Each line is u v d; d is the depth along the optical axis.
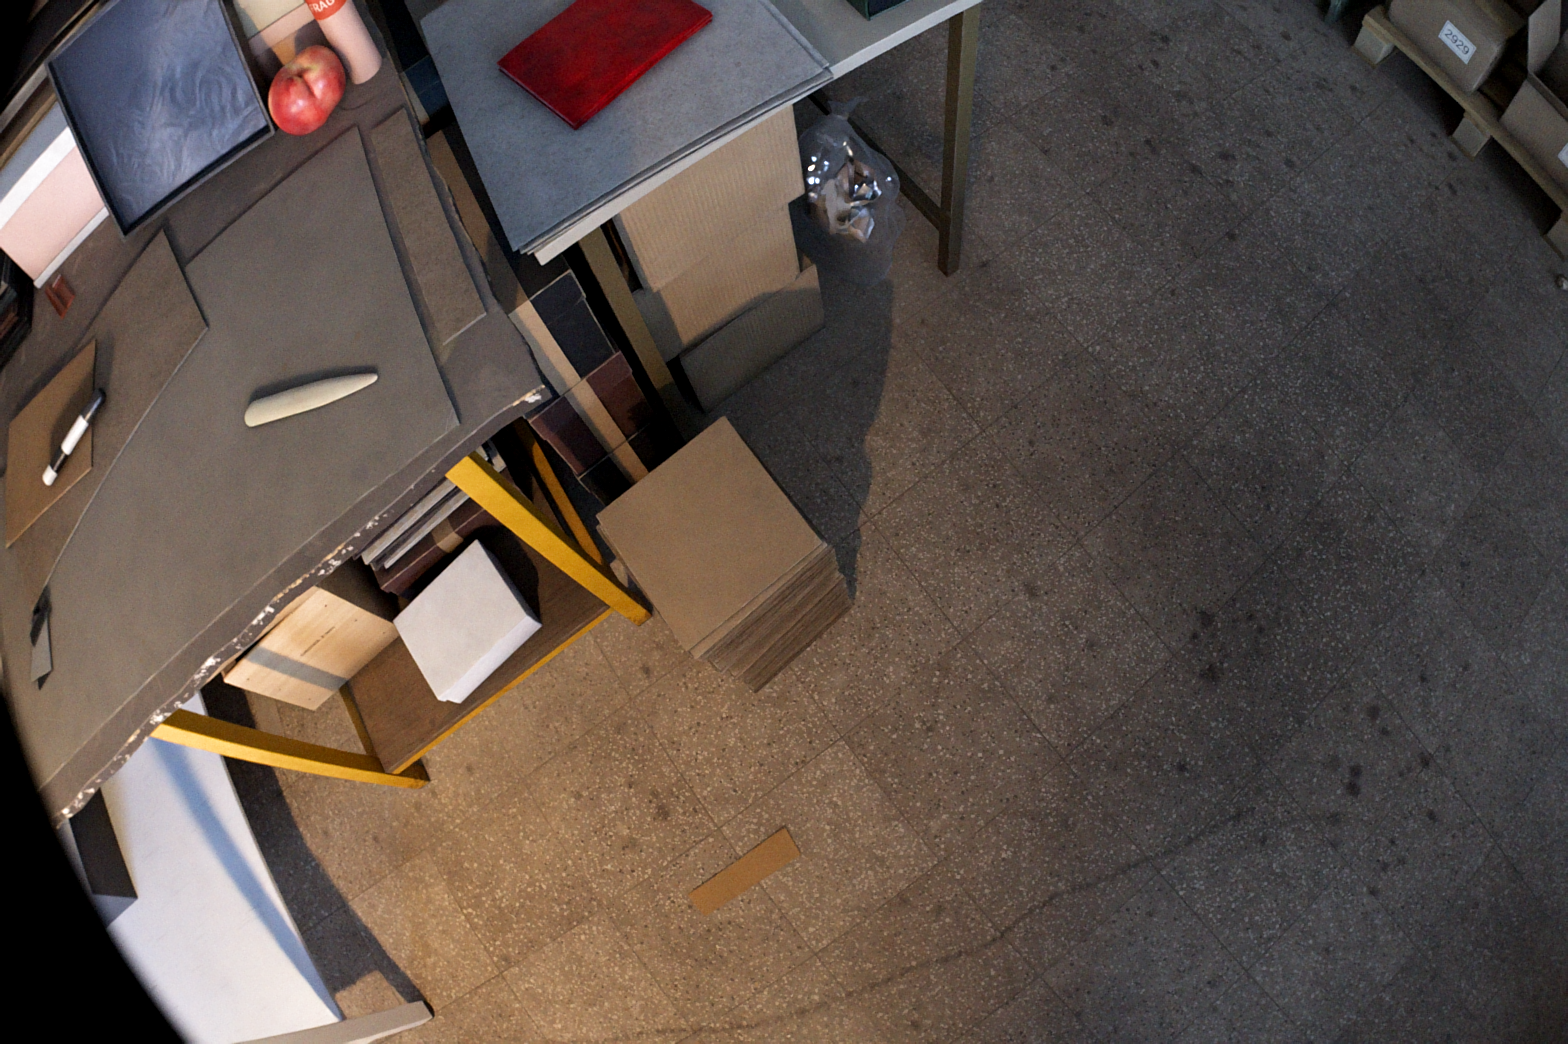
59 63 0.527
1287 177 1.781
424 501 1.111
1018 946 1.159
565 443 1.187
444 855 1.180
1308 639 1.361
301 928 1.077
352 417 0.594
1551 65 1.741
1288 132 1.839
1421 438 1.518
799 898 1.191
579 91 0.833
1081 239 1.695
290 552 0.545
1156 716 1.314
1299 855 1.202
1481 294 1.667
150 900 0.857
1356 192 1.772
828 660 1.355
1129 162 1.782
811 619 1.291
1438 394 1.559
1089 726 1.310
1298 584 1.403
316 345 0.622
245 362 0.615
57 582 0.510
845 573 1.416
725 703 1.322
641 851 1.212
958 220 1.508
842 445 1.510
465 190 1.004
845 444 1.511
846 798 1.262
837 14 0.914
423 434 0.589
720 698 1.325
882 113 1.830
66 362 0.619
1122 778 1.273
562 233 0.789
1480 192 1.796
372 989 1.048
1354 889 1.168
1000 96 1.856
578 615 1.217
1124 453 1.507
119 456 0.571
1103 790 1.265
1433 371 1.582
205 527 0.548
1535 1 1.640
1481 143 1.776
